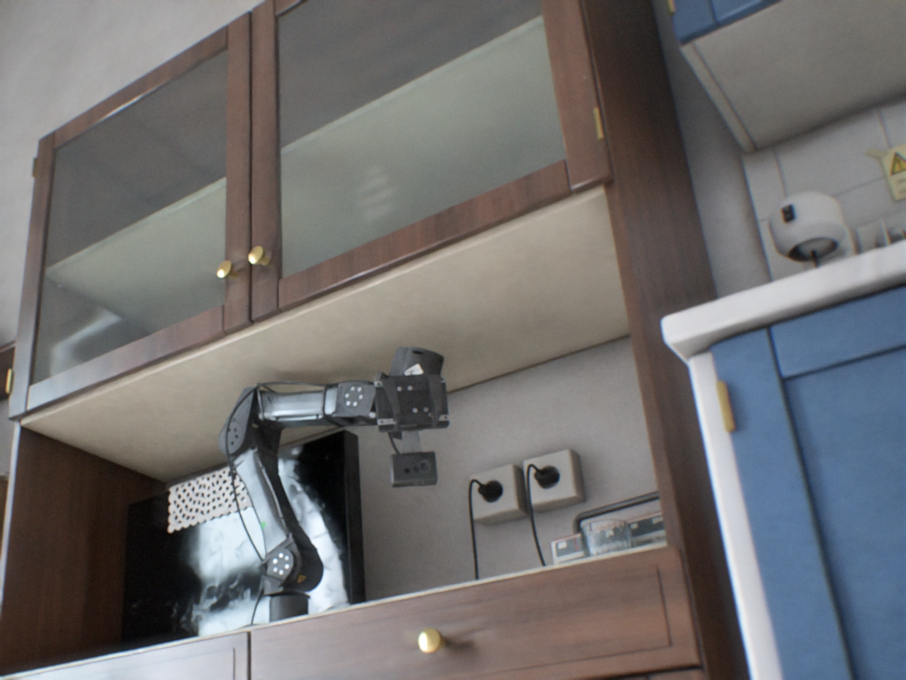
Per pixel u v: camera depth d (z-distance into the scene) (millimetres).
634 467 1676
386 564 1903
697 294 1575
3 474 2212
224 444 1798
